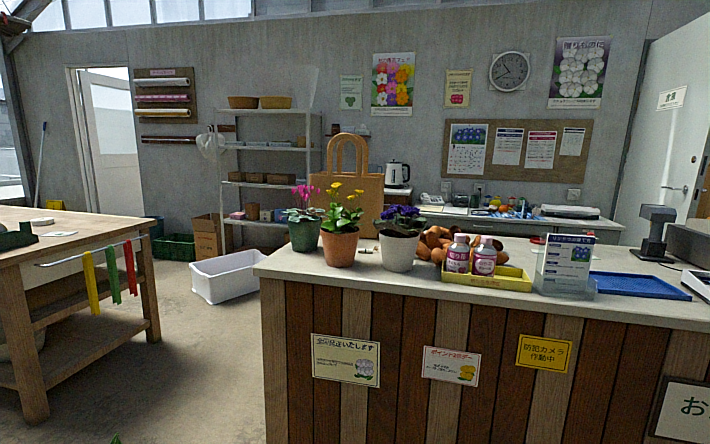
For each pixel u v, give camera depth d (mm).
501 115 2760
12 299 1313
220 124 3386
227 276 2577
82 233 1604
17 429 1412
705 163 1817
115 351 1946
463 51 2727
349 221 968
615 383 825
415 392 961
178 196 3692
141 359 1881
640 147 2429
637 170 2441
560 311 801
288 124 3214
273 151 3310
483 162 2853
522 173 2799
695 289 856
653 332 779
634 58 2470
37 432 1400
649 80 2390
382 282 897
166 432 1415
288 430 1111
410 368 949
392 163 2796
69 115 3815
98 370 1783
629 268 1041
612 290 847
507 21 2610
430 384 962
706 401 776
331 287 955
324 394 1040
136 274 1925
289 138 3242
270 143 2936
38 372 1422
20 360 1357
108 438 1380
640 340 789
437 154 2945
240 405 1570
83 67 3691
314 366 1025
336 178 1276
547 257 836
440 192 3008
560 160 2712
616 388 825
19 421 1452
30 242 1434
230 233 3445
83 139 3933
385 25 2825
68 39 3605
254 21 3083
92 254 1621
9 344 1353
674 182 2019
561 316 820
